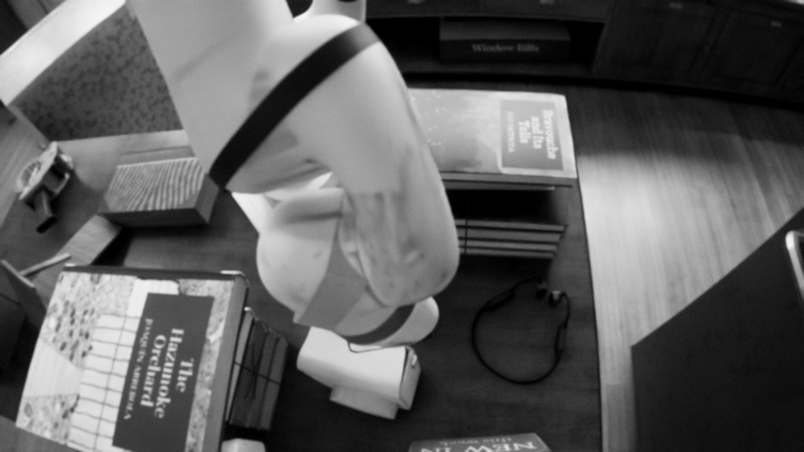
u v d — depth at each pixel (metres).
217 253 0.634
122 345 0.346
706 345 0.718
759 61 1.475
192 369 0.332
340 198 0.244
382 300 0.237
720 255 1.338
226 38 0.178
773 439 0.474
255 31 0.184
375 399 0.427
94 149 0.802
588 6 1.433
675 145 1.605
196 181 0.645
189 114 0.196
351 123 0.186
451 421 0.485
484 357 0.522
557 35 1.679
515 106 0.529
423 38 1.931
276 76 0.180
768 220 1.385
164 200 0.632
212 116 0.191
